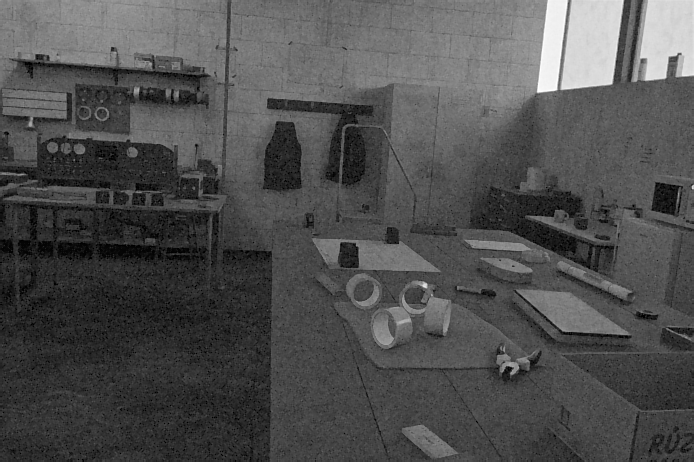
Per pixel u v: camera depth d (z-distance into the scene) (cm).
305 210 695.0
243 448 276.1
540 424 113.9
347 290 178.6
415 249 274.3
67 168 468.1
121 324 425.2
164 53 648.5
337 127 671.0
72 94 644.5
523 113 706.2
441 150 655.4
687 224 364.4
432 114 647.6
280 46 661.4
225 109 507.5
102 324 422.6
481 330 166.0
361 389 123.7
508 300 199.2
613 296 214.2
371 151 692.6
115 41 640.8
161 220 606.5
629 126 518.5
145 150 472.9
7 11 623.7
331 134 684.0
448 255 266.3
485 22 683.4
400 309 147.4
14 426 281.2
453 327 167.0
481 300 197.0
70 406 303.7
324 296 188.9
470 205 669.6
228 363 370.6
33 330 402.3
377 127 556.5
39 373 338.5
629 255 397.9
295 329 156.9
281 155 668.8
